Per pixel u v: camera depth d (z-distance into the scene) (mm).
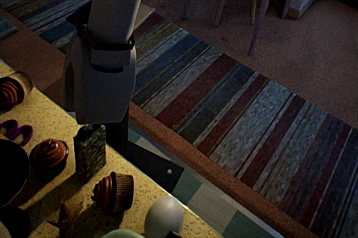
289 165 1793
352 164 1859
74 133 765
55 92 1907
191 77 2146
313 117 2061
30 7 2398
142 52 2242
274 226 1554
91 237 618
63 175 692
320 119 2059
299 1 2746
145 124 1845
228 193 1634
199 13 2665
